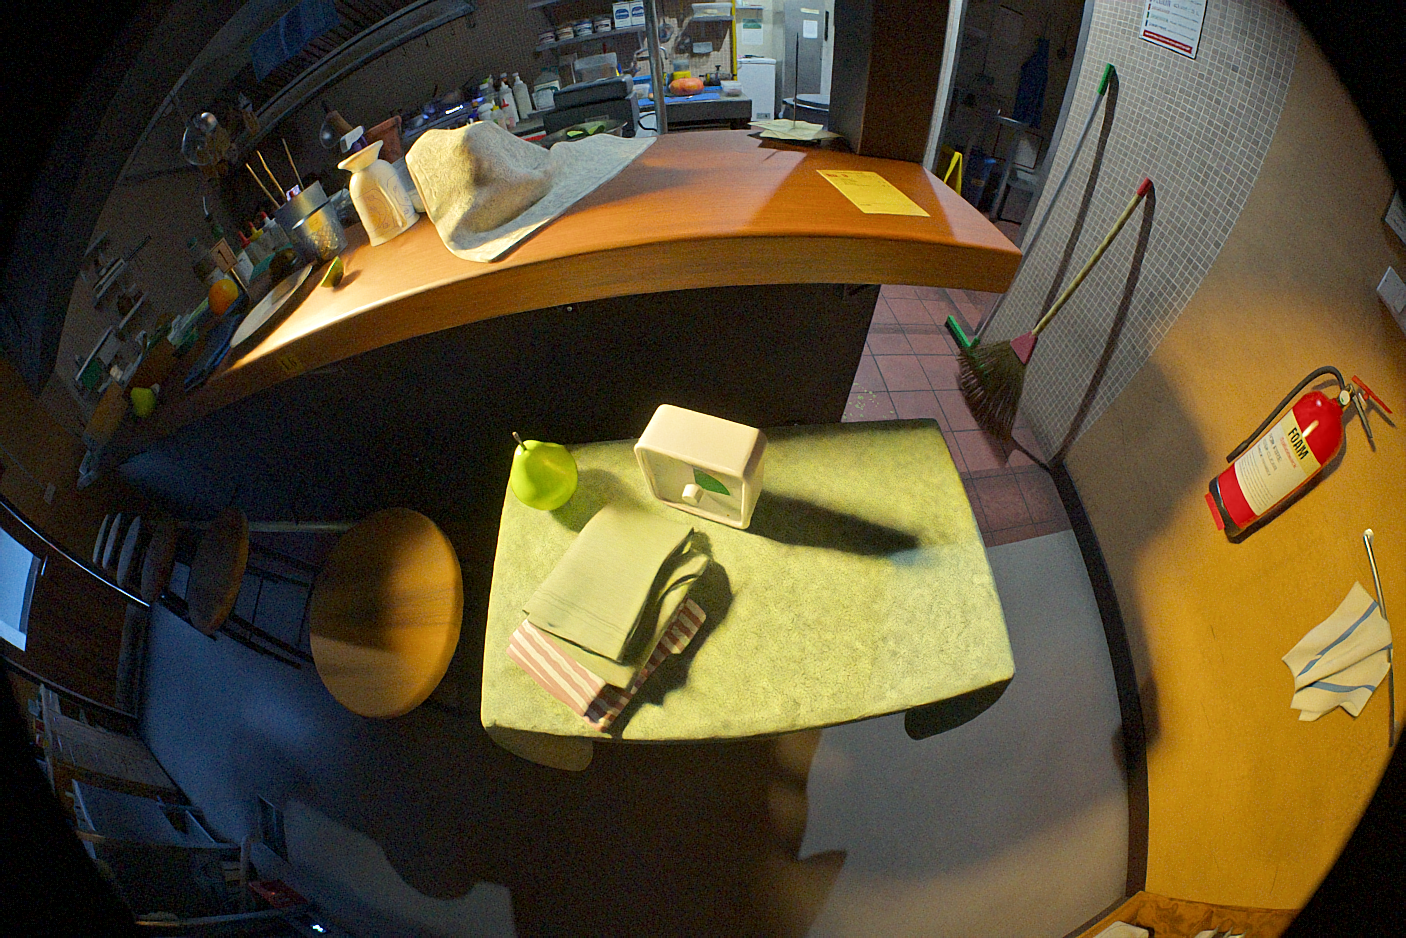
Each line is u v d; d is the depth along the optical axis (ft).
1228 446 1.537
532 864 2.212
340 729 2.670
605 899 2.073
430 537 1.589
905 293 5.868
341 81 4.030
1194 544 1.901
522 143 1.132
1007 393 3.889
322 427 2.660
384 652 1.301
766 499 1.327
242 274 1.631
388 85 4.705
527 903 1.972
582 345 2.379
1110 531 3.023
